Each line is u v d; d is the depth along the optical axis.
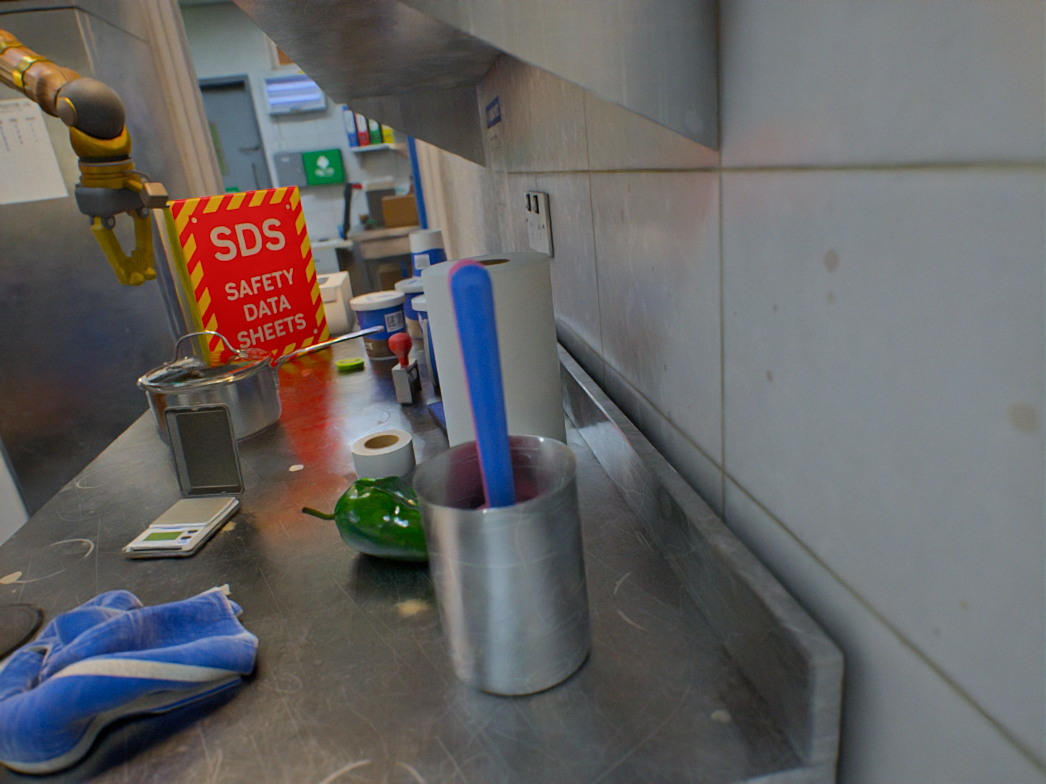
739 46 0.352
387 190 4.456
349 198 5.247
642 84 0.371
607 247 0.654
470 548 0.375
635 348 0.617
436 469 0.439
